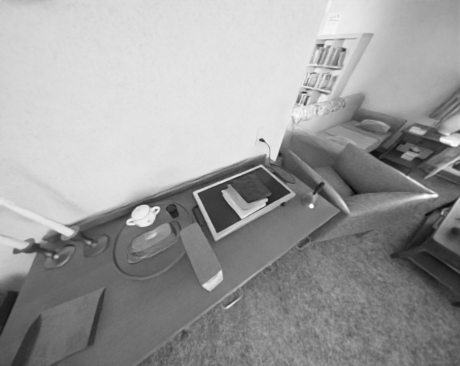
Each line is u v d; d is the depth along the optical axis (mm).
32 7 253
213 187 688
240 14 405
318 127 2086
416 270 1139
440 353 833
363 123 2081
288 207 645
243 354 838
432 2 1589
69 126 377
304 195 695
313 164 1775
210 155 700
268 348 854
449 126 1596
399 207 787
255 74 545
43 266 480
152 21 332
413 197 816
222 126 624
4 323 479
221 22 396
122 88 381
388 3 1839
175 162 623
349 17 2186
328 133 2054
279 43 514
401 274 1120
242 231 563
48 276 459
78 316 389
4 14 245
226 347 859
